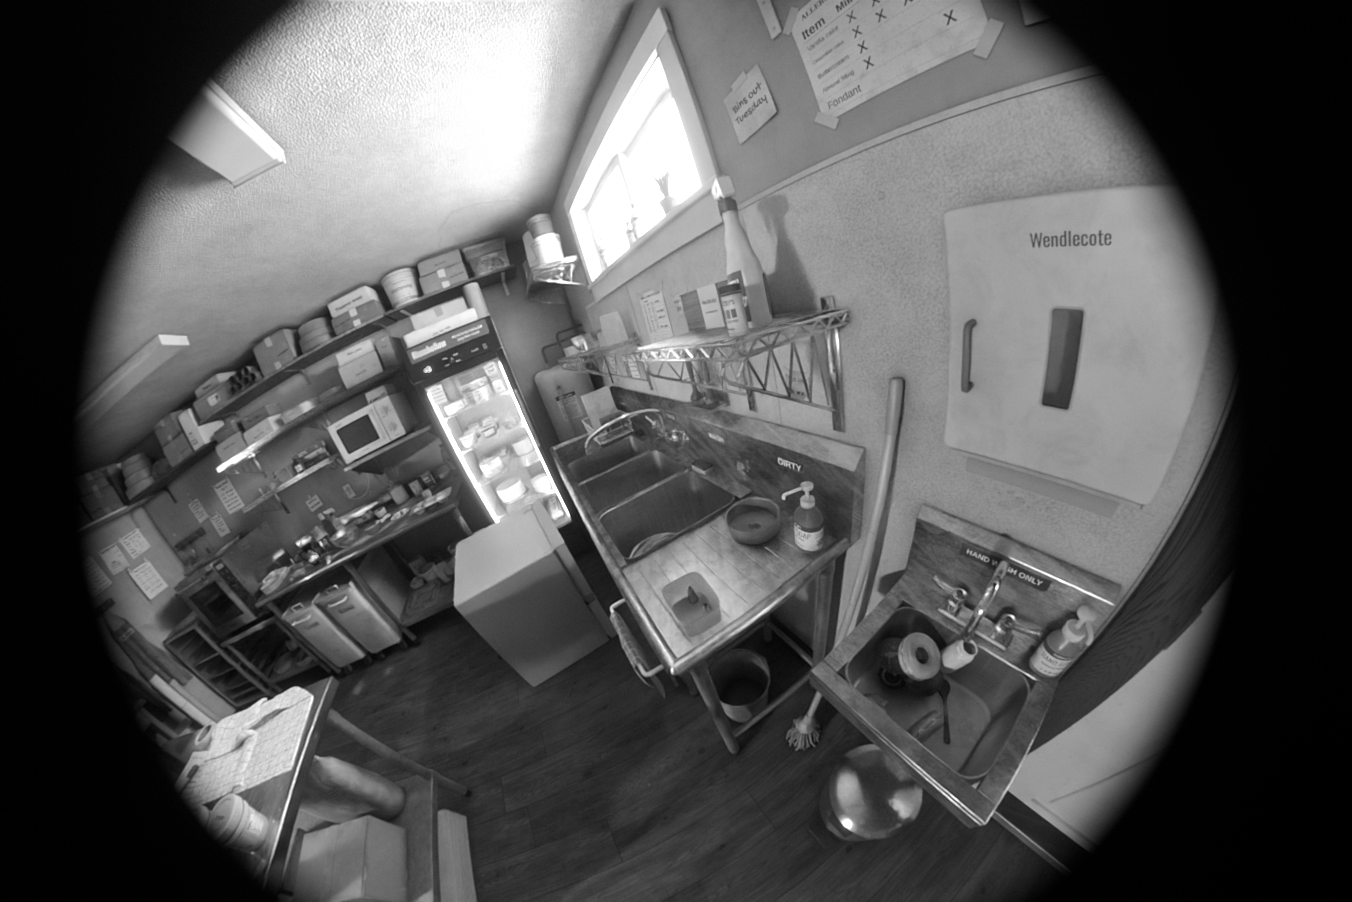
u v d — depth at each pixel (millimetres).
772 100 392
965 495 439
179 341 629
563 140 1034
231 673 1261
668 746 1042
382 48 312
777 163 473
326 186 627
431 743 1145
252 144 292
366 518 1885
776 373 773
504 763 1050
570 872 633
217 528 1383
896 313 438
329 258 1027
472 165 967
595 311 1827
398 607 1922
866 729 384
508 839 742
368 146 584
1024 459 264
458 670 1589
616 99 694
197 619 989
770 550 787
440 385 1623
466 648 1749
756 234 613
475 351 1656
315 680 1554
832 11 216
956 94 189
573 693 1359
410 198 977
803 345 656
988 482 392
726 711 1047
